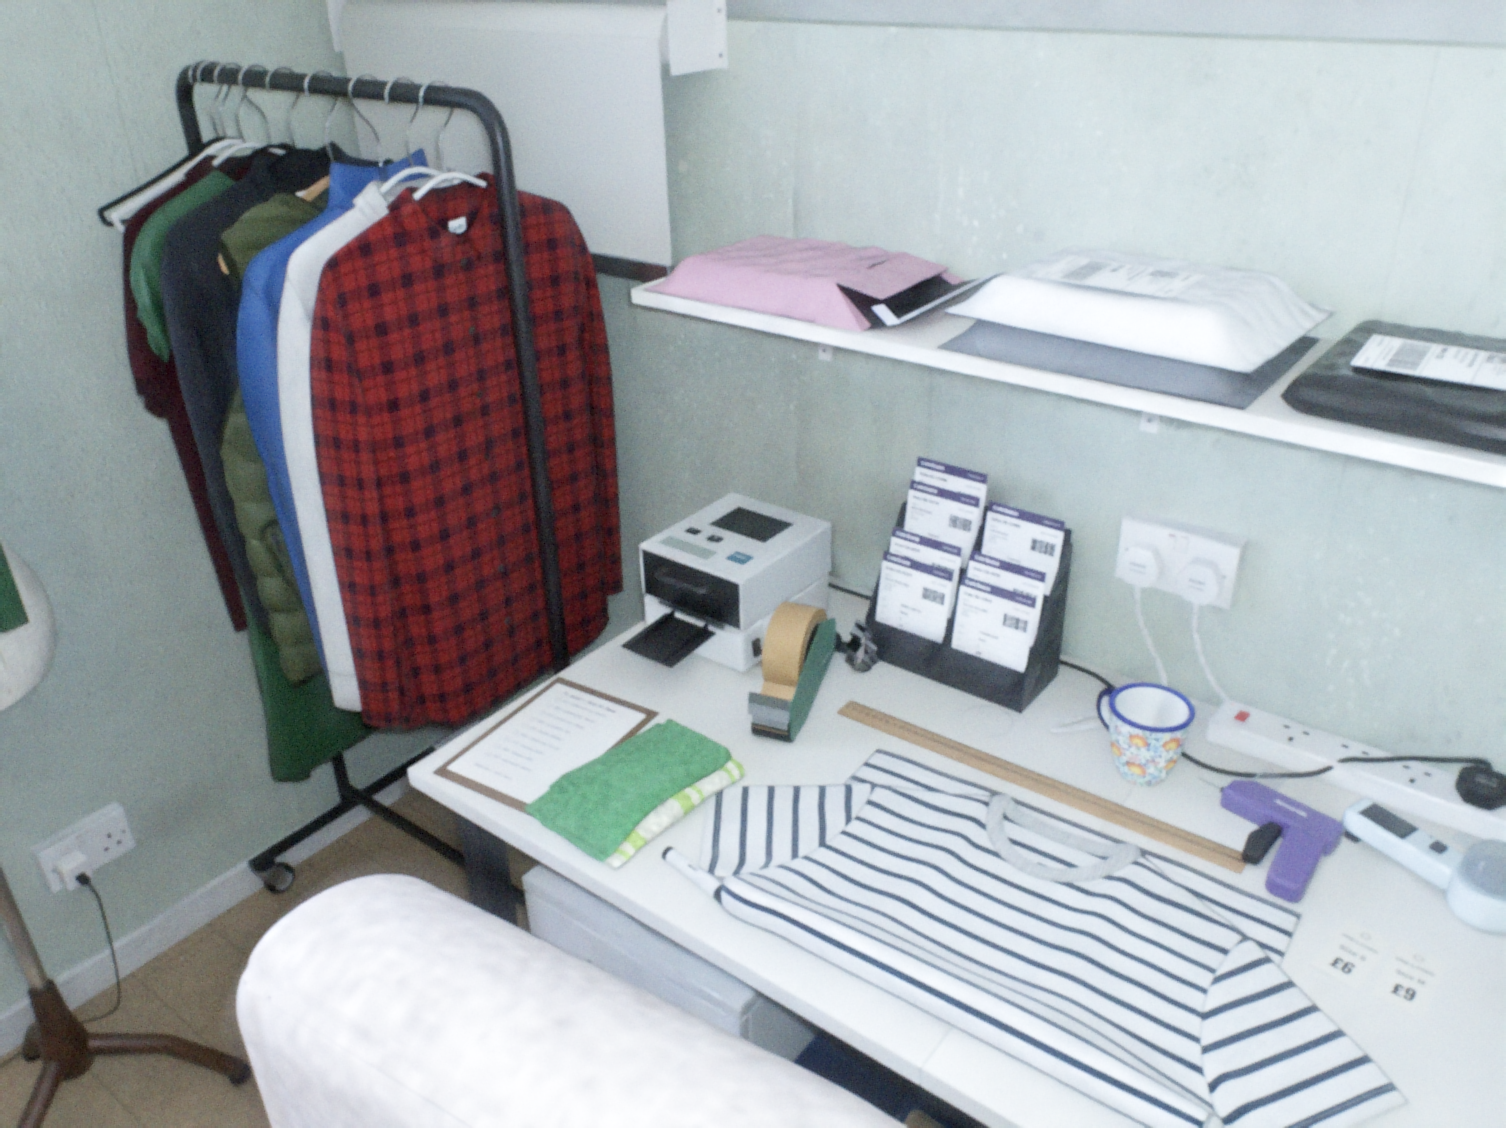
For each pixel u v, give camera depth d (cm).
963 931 120.7
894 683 161.6
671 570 164.3
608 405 183.7
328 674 174.9
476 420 164.9
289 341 147.7
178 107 181.4
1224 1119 101.8
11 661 151.4
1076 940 119.2
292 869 237.1
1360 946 119.2
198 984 217.3
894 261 150.3
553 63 172.3
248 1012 91.8
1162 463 149.0
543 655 189.3
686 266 153.3
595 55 167.0
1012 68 141.3
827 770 145.7
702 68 164.3
